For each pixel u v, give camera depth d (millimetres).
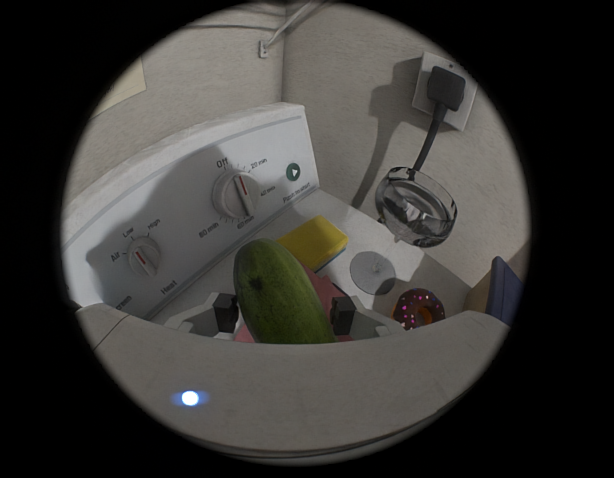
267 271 94
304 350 51
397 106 276
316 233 279
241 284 95
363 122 351
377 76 257
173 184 191
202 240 242
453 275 271
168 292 214
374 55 225
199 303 228
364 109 328
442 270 279
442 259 390
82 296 109
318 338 83
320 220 297
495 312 117
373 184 432
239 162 253
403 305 203
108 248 139
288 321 83
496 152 173
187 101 262
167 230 200
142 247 162
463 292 245
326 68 308
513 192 175
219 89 297
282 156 308
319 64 309
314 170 381
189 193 211
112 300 146
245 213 260
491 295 138
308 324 85
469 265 330
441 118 192
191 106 277
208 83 268
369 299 247
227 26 188
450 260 372
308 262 245
